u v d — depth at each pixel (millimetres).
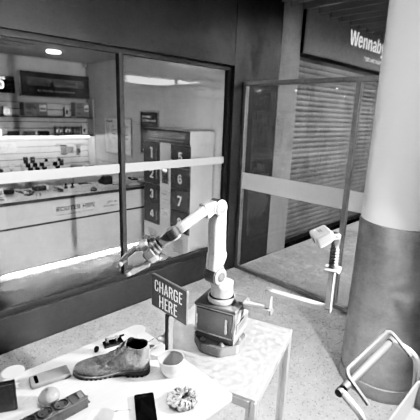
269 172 5121
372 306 2599
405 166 2330
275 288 4407
